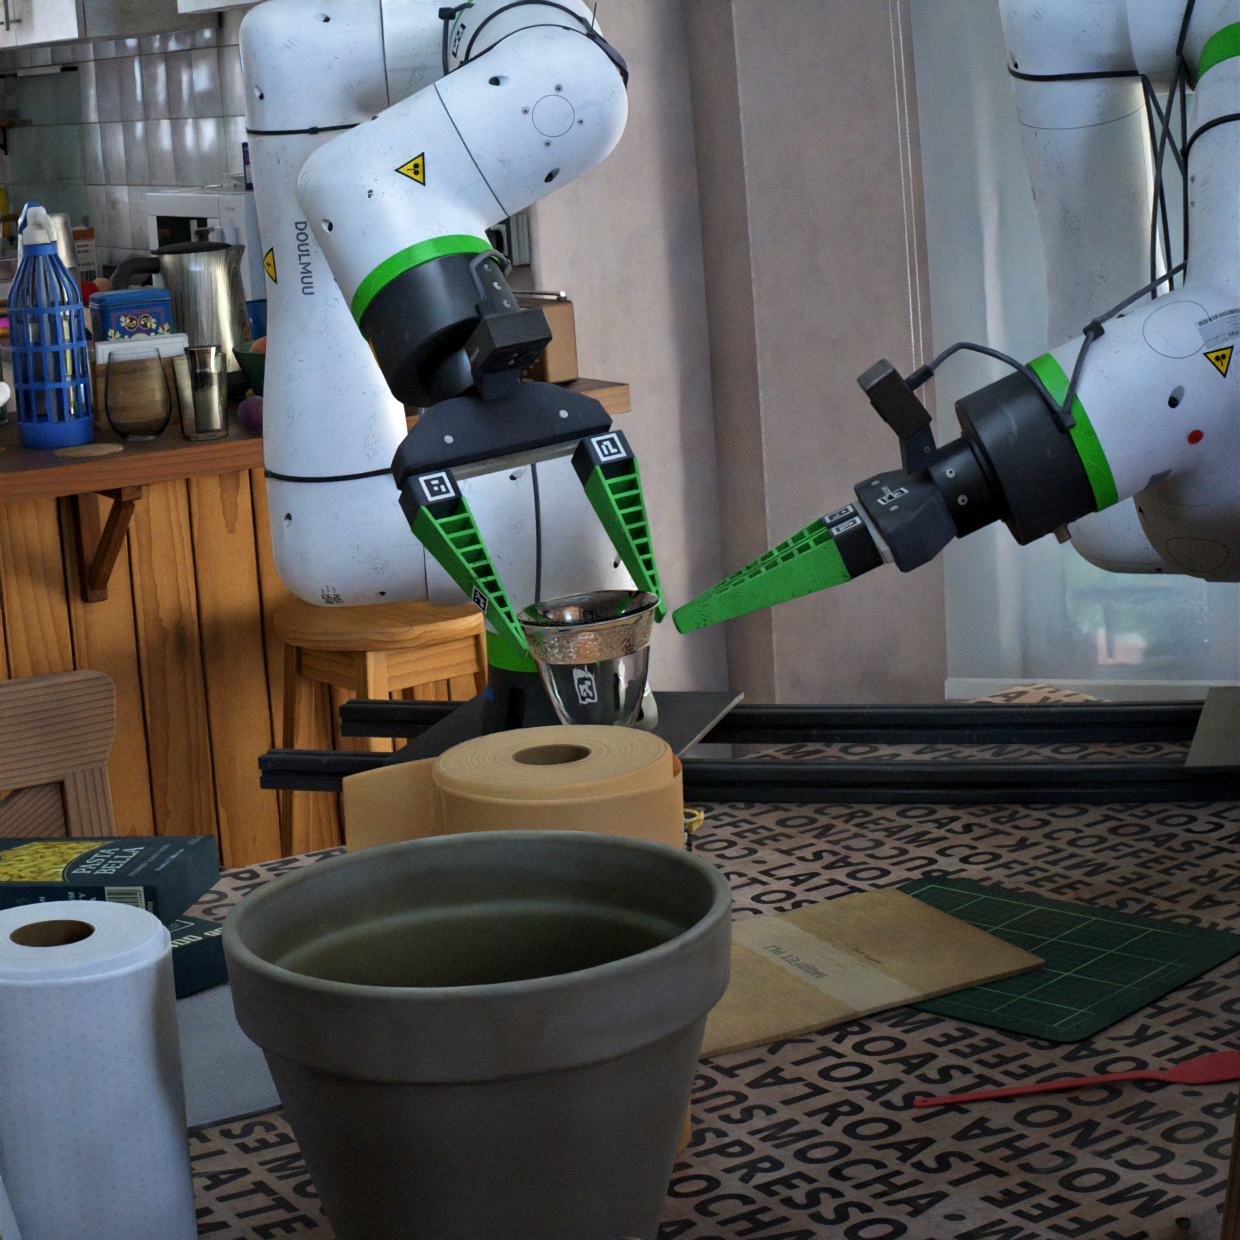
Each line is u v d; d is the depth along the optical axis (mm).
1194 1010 1553
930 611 3905
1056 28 1965
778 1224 1333
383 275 1746
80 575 3699
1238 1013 1535
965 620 3836
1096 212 2007
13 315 3594
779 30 3932
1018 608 3793
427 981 1383
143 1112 1293
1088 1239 1251
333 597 2275
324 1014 1184
